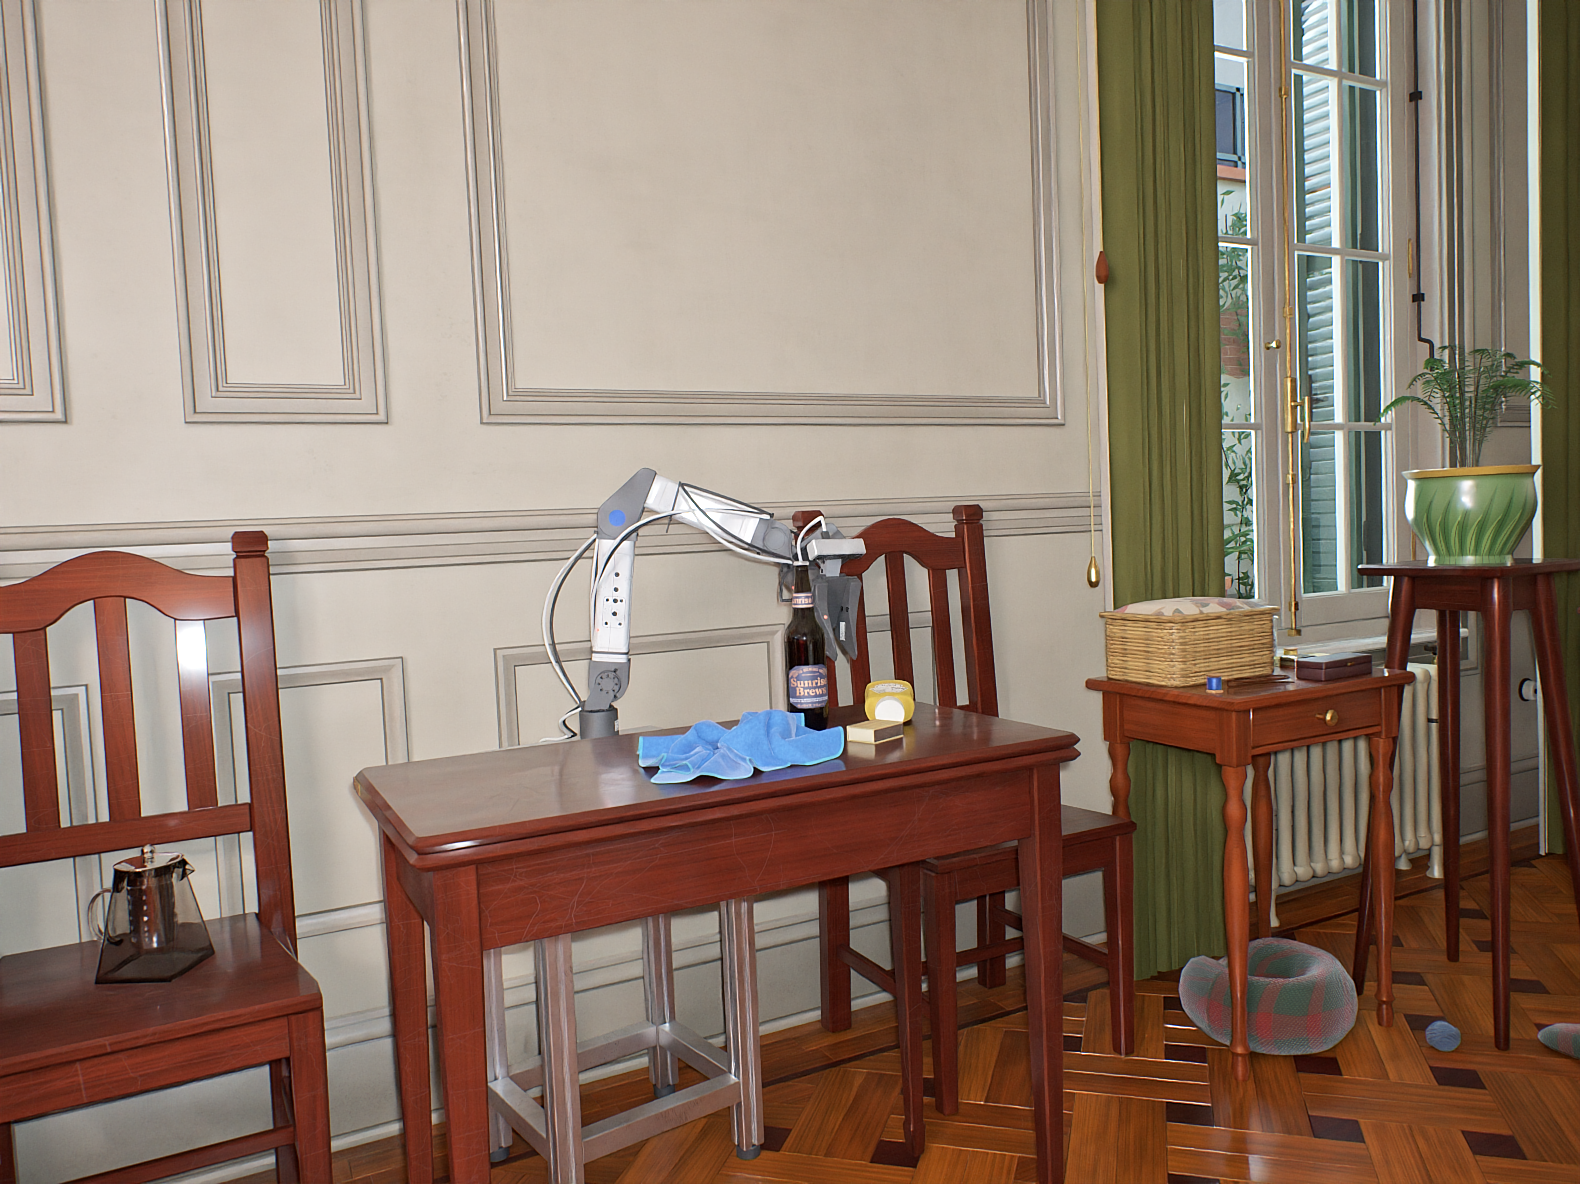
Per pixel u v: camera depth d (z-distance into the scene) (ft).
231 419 6.175
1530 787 11.876
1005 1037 7.543
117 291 5.961
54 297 5.788
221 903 6.226
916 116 8.217
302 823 6.451
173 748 6.141
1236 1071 6.835
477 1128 3.927
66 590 5.688
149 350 6.036
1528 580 7.376
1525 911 9.413
